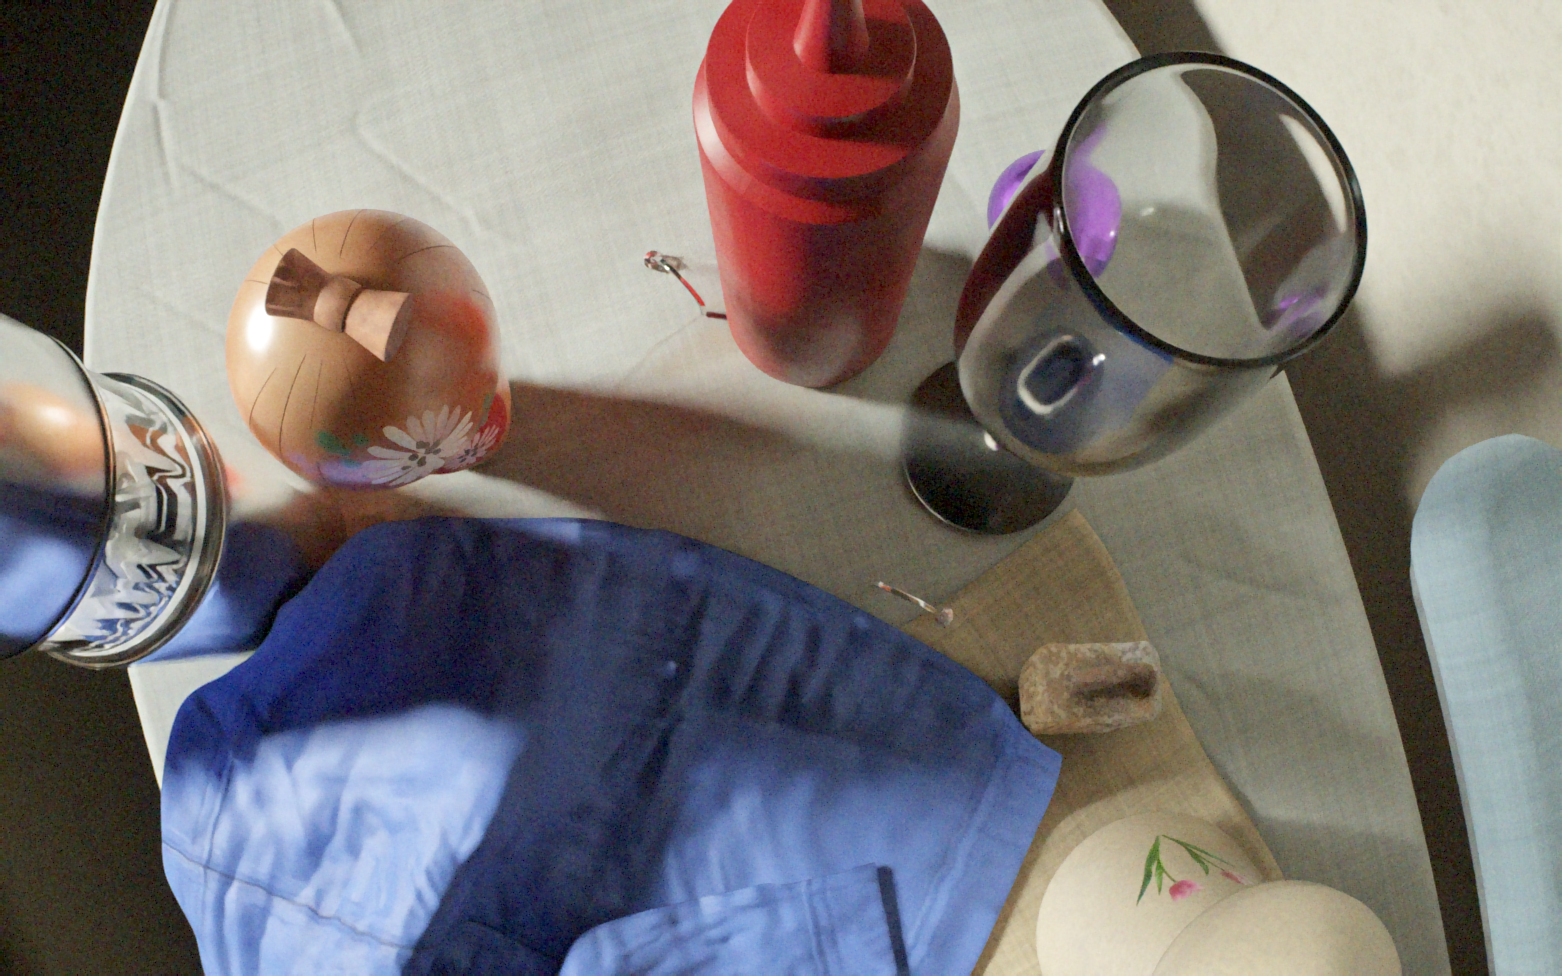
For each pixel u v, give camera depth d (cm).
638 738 37.3
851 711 37.6
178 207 40.1
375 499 38.8
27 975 122.3
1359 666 37.9
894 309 33.5
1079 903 33.3
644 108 40.4
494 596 37.3
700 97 24.2
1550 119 26.4
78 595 22.3
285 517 32.7
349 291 25.2
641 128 40.3
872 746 37.4
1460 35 29.0
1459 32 29.0
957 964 36.6
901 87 21.7
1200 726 37.7
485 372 28.9
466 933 36.5
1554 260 28.6
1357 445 44.2
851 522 38.6
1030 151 40.2
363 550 37.2
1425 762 44.9
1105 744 37.6
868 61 21.7
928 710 37.6
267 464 32.7
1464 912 43.4
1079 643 37.9
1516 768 23.4
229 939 36.6
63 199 134.7
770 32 21.8
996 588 38.2
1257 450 38.8
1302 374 47.2
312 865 36.6
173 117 40.6
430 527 38.3
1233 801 37.2
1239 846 37.1
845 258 26.1
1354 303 41.1
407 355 26.7
